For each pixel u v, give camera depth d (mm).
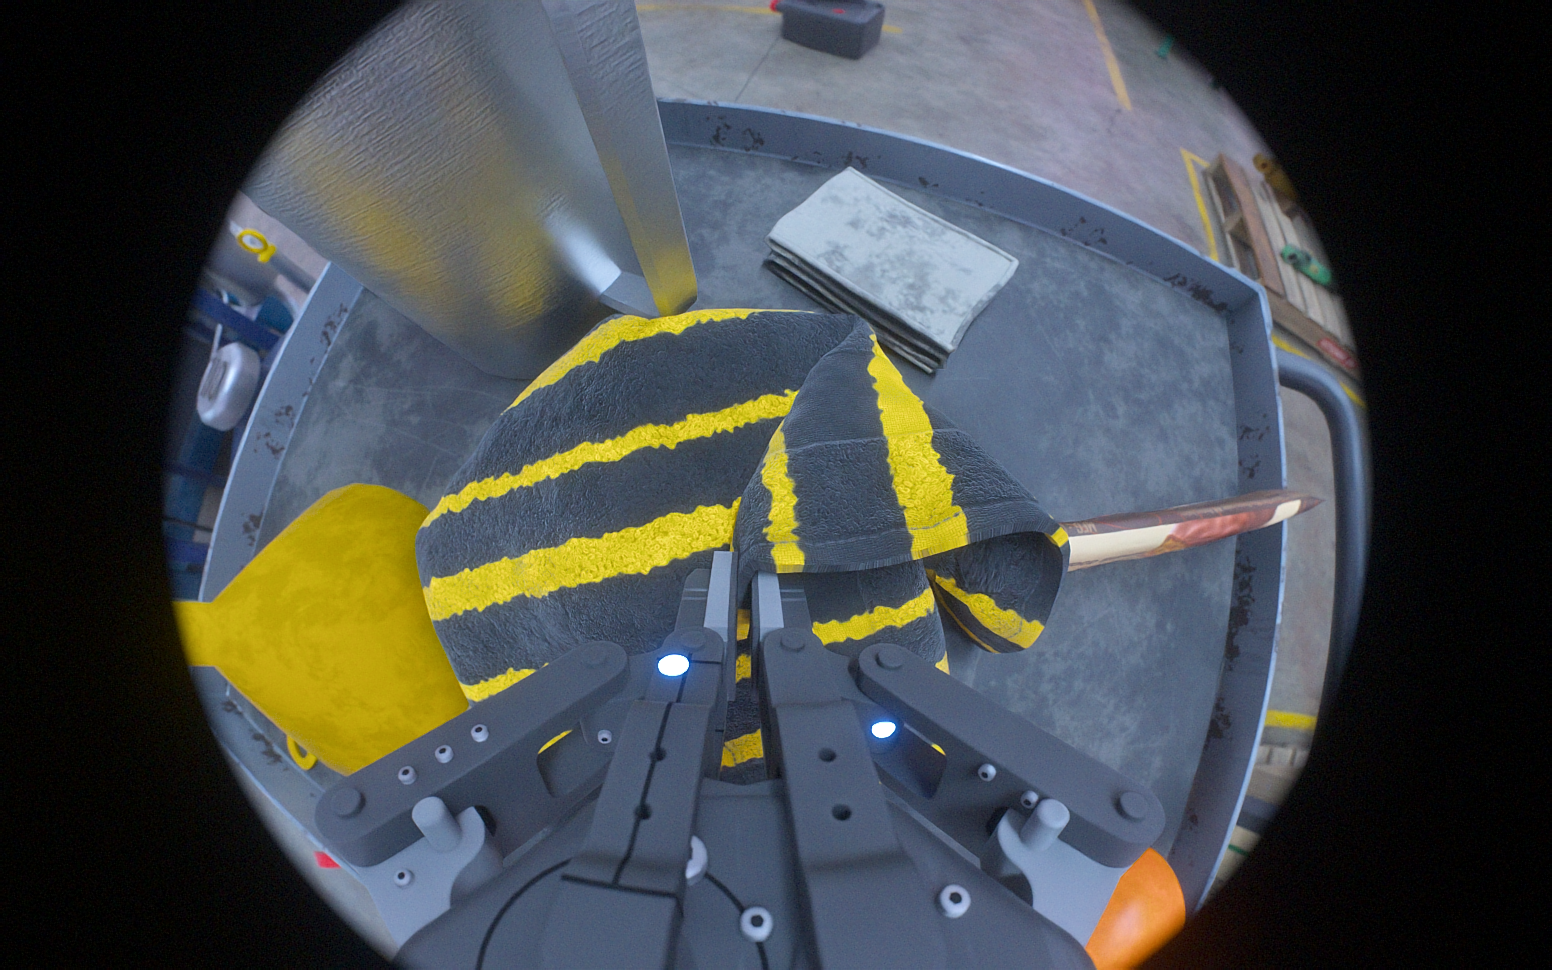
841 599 137
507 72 79
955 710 70
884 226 195
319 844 128
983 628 136
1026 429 194
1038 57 1471
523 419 154
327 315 212
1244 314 191
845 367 135
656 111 80
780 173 231
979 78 1407
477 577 151
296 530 147
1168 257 196
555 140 106
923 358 194
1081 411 195
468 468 156
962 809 65
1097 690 166
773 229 198
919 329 182
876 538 113
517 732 62
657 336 139
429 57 63
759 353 144
